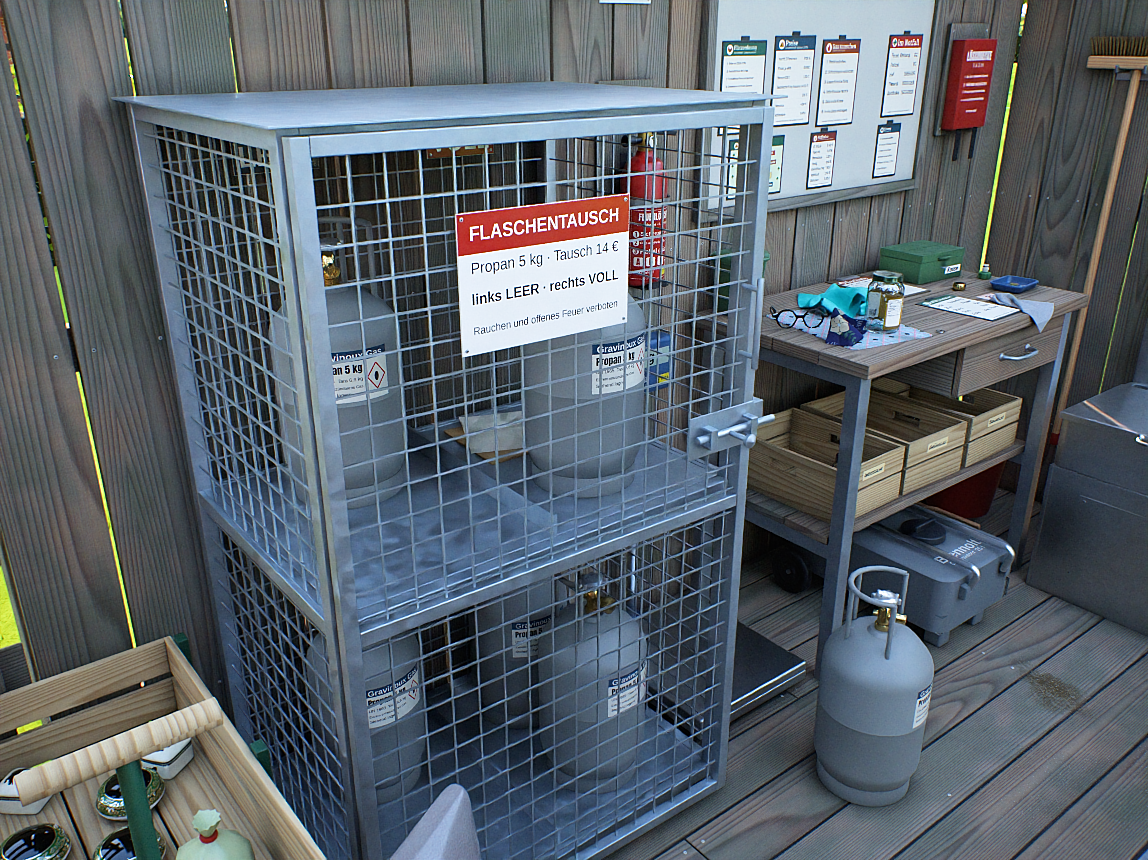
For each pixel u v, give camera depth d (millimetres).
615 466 1802
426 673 2402
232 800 1710
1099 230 3050
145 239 1693
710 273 2603
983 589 2658
